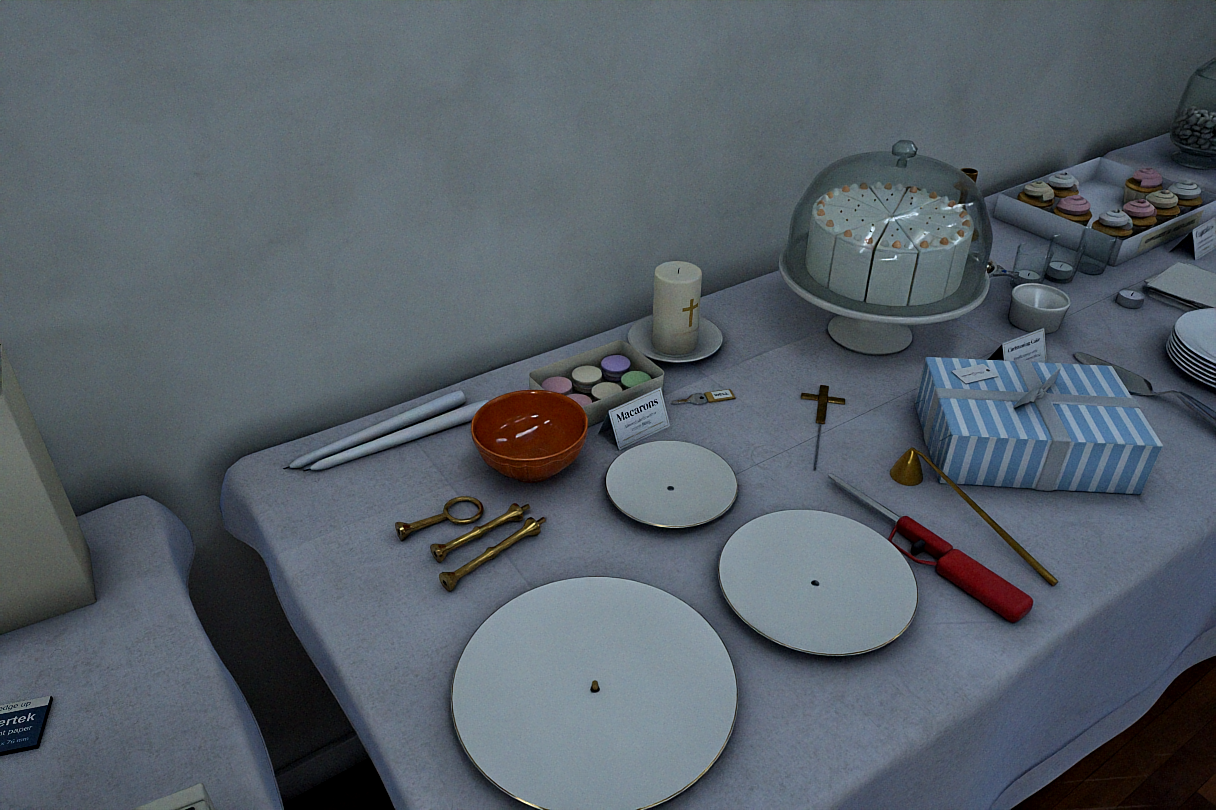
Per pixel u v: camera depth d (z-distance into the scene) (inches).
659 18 49.34
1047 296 56.75
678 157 54.82
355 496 43.55
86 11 34.71
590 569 39.69
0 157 35.41
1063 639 37.13
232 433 46.83
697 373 52.07
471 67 44.59
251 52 38.67
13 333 38.70
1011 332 55.70
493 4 43.68
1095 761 64.49
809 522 41.44
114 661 35.71
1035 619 37.42
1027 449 42.56
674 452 45.57
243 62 38.68
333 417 49.83
